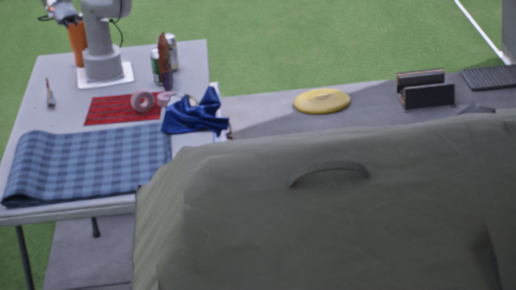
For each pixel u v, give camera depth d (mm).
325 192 2268
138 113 3312
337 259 2186
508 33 5542
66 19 3201
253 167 2317
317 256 2190
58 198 2811
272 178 2297
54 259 4015
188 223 2239
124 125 3238
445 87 4953
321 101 5093
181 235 2226
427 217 2226
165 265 2207
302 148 2343
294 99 5226
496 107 4932
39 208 2789
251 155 2340
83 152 3069
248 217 2241
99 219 4271
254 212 2248
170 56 3484
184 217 2248
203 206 2262
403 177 2281
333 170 2302
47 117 3346
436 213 2230
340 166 2269
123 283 3827
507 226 2210
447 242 2196
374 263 2178
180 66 3662
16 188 2815
